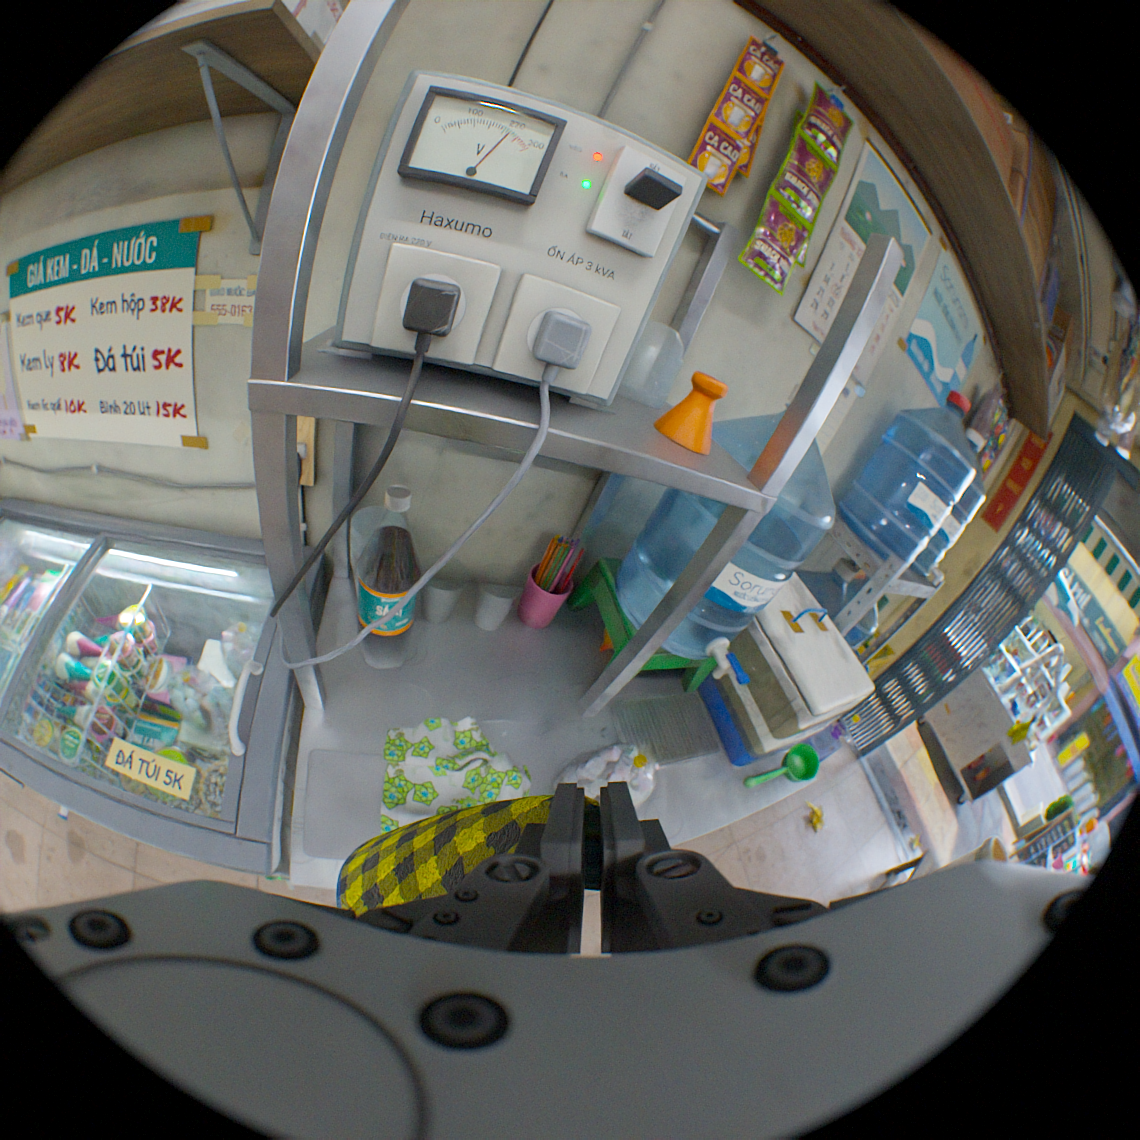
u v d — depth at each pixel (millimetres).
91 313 269
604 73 246
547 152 169
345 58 76
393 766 478
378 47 80
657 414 461
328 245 372
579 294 254
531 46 208
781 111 260
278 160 257
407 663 630
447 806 452
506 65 230
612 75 248
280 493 267
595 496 720
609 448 297
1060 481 679
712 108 278
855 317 239
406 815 421
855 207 367
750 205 396
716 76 232
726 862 1110
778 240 388
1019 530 962
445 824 133
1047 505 776
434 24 160
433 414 253
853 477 852
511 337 270
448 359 273
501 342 272
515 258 235
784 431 333
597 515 733
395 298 232
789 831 1255
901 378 645
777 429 342
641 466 314
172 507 560
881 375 636
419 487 666
